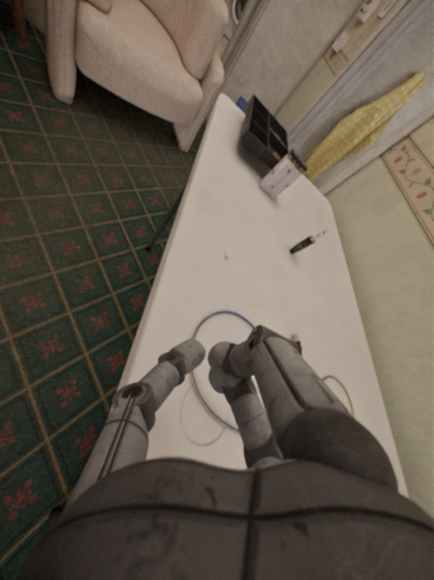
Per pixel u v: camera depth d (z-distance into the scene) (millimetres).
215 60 1239
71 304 809
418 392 462
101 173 1112
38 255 805
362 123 1478
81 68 1005
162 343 219
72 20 894
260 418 105
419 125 700
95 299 866
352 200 817
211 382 124
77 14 895
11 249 762
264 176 547
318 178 1901
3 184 824
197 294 270
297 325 381
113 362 821
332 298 516
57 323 761
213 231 338
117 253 998
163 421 192
